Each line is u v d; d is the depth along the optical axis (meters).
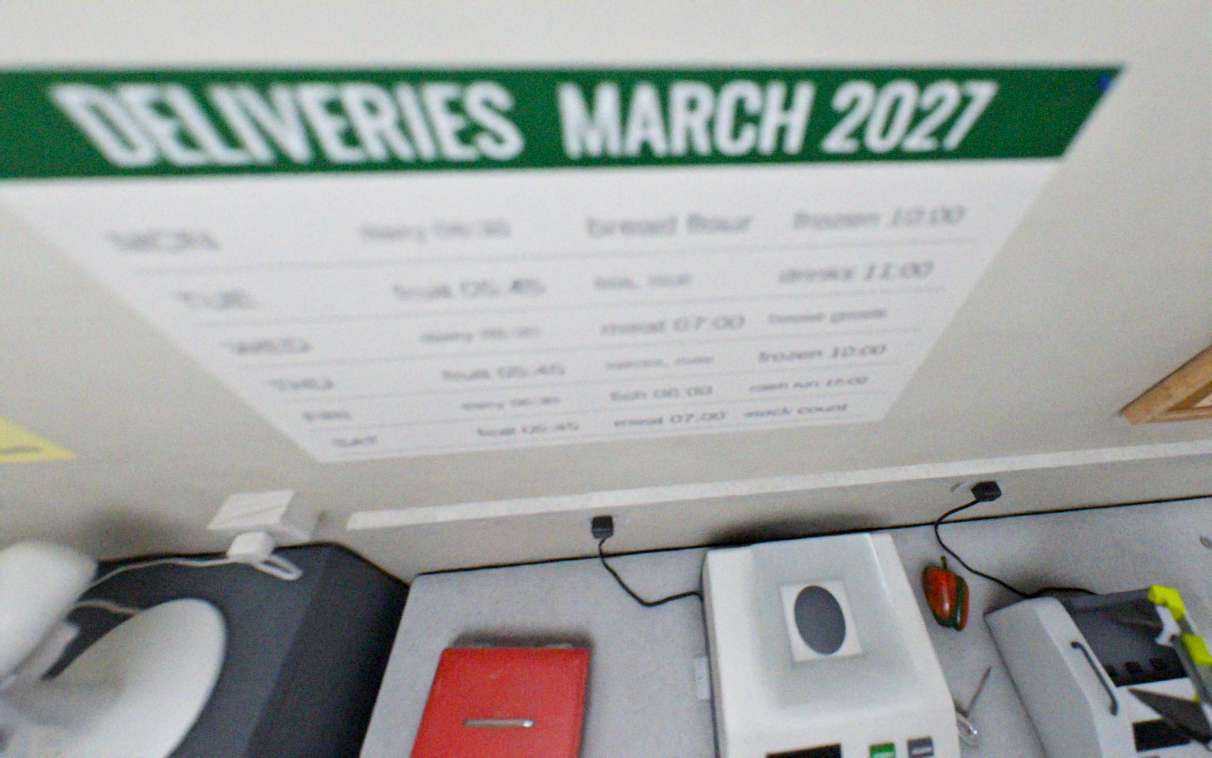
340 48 0.244
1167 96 0.312
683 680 0.768
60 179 0.277
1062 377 0.581
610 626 0.819
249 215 0.307
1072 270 0.433
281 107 0.260
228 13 0.228
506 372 0.458
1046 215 0.379
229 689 0.588
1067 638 0.696
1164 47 0.287
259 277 0.344
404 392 0.465
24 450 0.472
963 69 0.283
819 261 0.390
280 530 0.580
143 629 0.614
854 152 0.317
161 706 0.558
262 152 0.277
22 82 0.239
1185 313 0.504
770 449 0.649
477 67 0.255
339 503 0.637
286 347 0.401
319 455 0.537
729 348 0.466
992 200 0.360
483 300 0.384
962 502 0.910
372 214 0.315
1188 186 0.372
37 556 0.461
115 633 0.613
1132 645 0.732
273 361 0.412
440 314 0.391
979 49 0.277
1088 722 0.641
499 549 0.840
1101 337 0.523
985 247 0.397
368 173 0.294
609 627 0.818
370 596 0.801
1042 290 0.450
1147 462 0.775
